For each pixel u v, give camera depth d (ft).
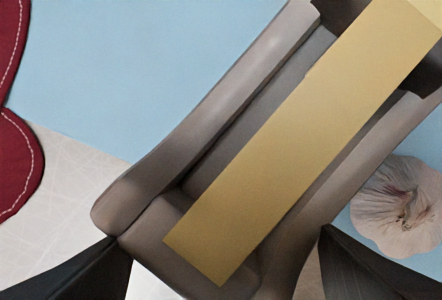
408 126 0.490
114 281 0.386
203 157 0.511
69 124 0.777
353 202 0.751
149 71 0.821
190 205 0.460
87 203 0.761
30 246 0.733
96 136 0.780
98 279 0.343
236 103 0.486
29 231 0.737
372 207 0.717
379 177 0.736
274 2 0.893
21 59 0.789
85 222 0.754
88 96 0.793
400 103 0.487
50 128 0.771
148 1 0.851
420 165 0.745
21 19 0.798
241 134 0.518
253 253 0.481
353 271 0.358
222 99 0.484
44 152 0.768
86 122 0.783
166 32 0.843
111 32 0.826
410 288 0.285
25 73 0.785
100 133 0.783
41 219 0.744
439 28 0.391
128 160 0.780
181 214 0.403
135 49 0.826
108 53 0.816
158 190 0.410
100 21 0.827
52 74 0.792
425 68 0.455
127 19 0.836
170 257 0.394
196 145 0.472
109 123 0.789
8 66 0.776
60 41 0.807
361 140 0.496
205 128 0.480
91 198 0.764
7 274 0.718
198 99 0.824
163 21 0.847
